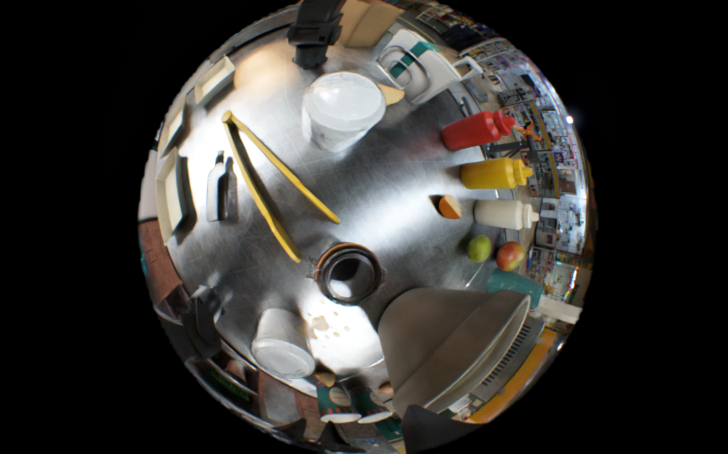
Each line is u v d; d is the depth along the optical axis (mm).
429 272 315
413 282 304
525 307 140
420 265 305
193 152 141
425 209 297
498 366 254
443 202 282
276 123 201
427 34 1293
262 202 186
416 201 290
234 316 197
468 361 84
